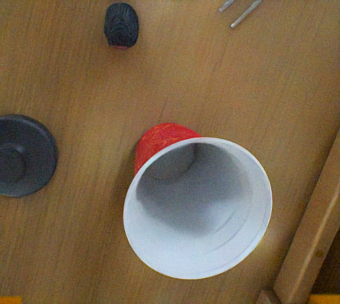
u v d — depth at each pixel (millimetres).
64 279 302
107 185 286
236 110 288
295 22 277
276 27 276
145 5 254
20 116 253
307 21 279
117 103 270
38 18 244
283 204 321
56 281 301
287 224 327
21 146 250
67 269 300
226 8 261
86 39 254
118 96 268
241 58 277
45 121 264
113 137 276
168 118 280
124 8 236
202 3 261
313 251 304
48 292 303
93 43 255
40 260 294
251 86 285
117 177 286
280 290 329
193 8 261
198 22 264
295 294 313
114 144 278
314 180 320
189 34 265
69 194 283
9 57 248
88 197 286
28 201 278
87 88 263
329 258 347
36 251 291
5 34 244
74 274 303
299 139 306
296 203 323
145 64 266
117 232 299
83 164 278
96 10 250
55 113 264
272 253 333
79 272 303
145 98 273
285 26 277
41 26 246
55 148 260
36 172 258
